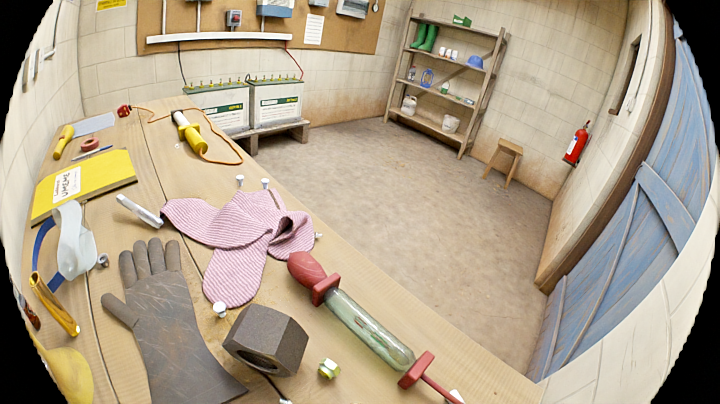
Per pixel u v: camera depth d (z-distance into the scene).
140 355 0.208
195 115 0.808
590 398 0.305
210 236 0.385
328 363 0.250
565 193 2.118
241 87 1.858
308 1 2.067
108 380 0.162
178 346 0.228
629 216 0.793
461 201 2.221
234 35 1.753
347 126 3.251
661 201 0.545
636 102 0.898
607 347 0.381
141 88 1.461
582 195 1.447
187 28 1.480
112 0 0.940
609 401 0.236
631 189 0.874
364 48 2.907
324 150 2.555
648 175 0.722
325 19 2.312
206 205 0.442
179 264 0.323
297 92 2.291
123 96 1.378
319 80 2.720
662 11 0.428
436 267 1.510
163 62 1.495
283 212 0.474
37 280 0.132
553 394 0.459
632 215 0.787
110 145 0.540
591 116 2.071
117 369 0.179
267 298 0.328
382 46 3.127
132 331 0.228
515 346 1.090
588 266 1.045
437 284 1.399
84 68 1.035
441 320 0.345
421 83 3.150
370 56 3.076
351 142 2.841
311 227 0.458
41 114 0.429
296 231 0.442
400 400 0.243
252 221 0.415
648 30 0.685
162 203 0.428
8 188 0.180
